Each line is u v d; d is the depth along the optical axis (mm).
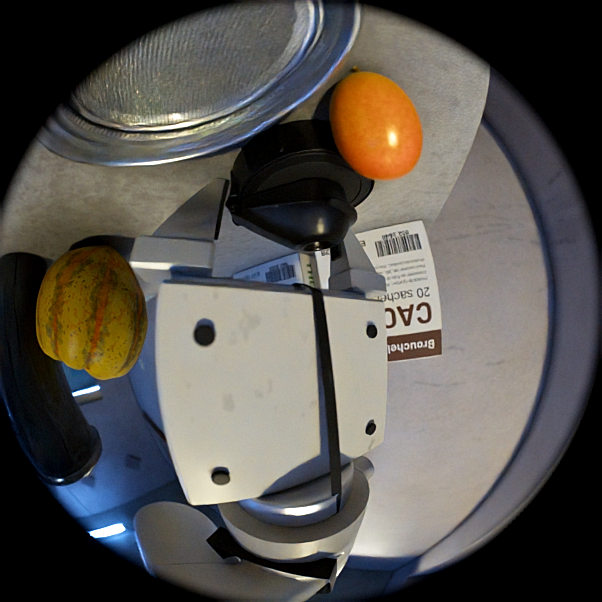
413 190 100
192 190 74
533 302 178
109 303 65
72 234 53
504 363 227
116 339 67
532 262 171
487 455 207
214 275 282
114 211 61
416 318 170
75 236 56
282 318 58
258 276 275
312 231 69
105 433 1479
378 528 365
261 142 51
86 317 51
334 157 52
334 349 66
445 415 303
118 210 62
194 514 63
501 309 234
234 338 50
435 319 160
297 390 56
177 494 1770
